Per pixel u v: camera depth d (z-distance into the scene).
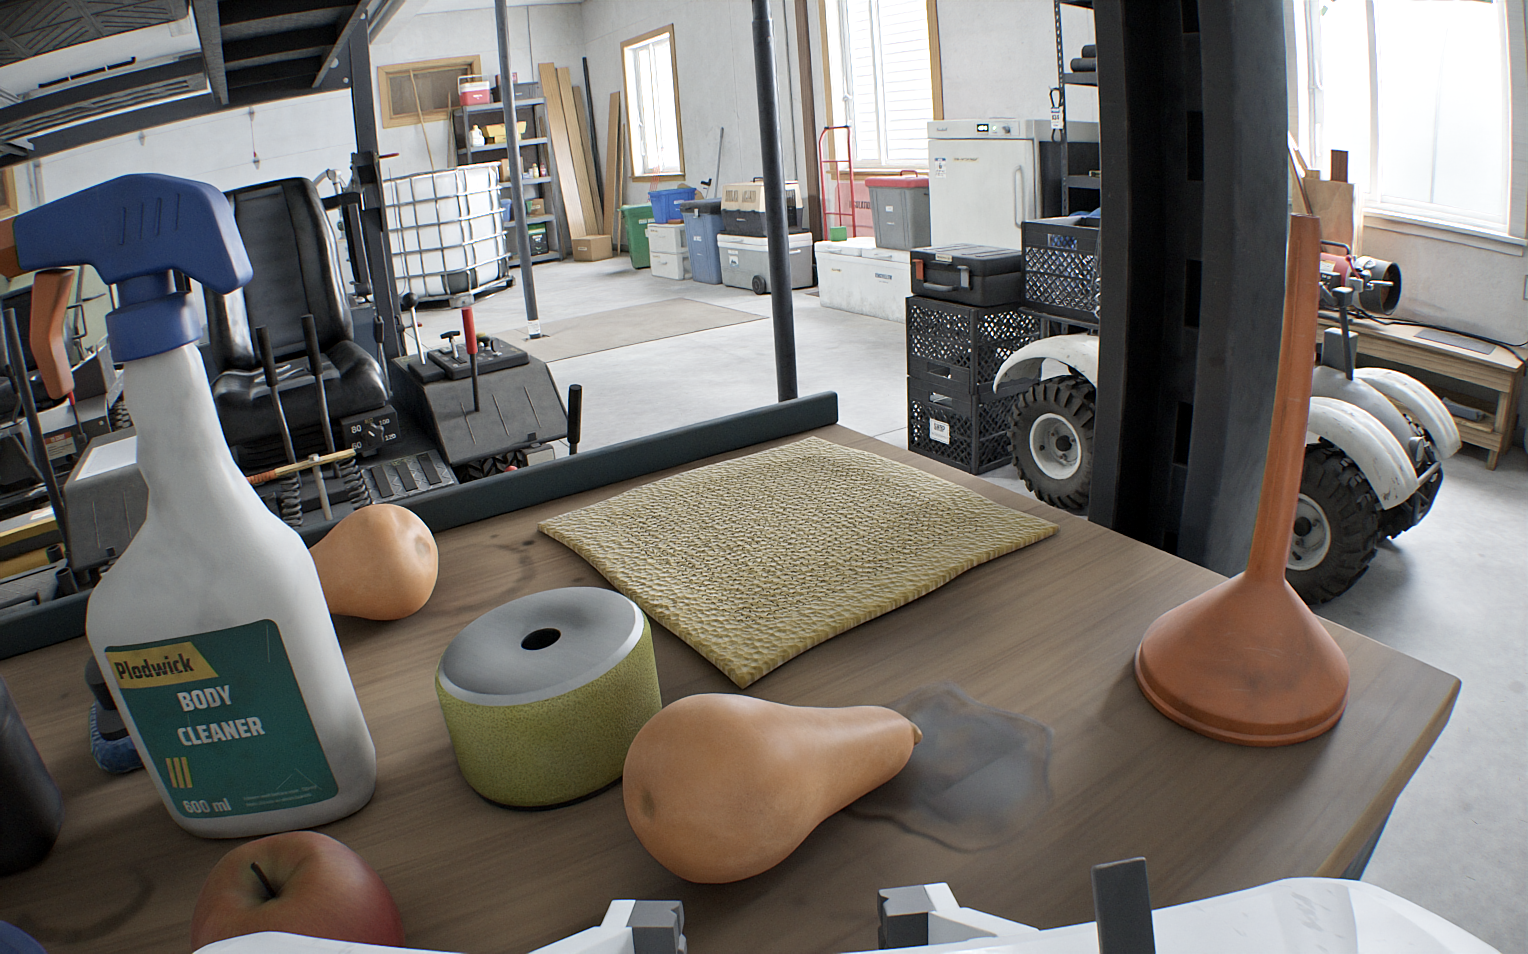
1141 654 0.382
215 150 7.489
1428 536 2.147
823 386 3.955
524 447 1.989
